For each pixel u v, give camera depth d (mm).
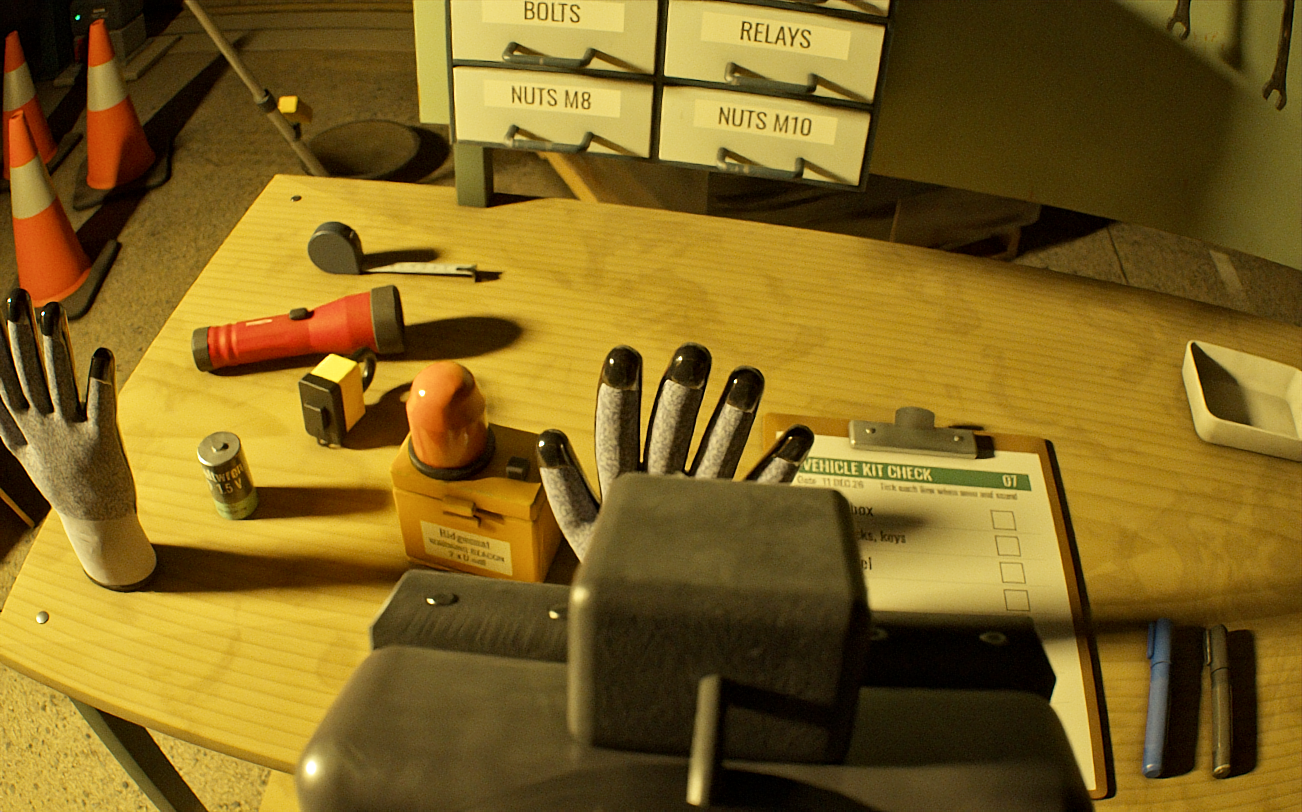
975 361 856
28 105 2410
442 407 582
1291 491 757
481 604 144
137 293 2139
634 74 702
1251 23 679
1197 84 742
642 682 108
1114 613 667
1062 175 840
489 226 963
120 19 2887
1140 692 617
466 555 654
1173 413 823
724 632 105
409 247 934
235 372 804
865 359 850
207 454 659
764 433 777
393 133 2479
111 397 531
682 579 107
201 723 574
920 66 796
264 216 967
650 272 921
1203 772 564
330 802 105
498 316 867
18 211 1929
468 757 108
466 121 745
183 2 3392
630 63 694
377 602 654
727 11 656
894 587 677
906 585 679
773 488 133
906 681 130
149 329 2050
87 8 2839
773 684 106
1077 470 768
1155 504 744
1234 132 763
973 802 102
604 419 496
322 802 105
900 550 700
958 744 113
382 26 3196
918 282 933
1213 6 682
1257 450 783
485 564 655
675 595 105
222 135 2662
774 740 108
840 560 113
